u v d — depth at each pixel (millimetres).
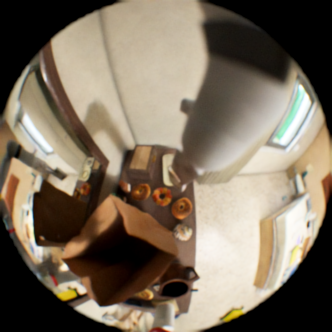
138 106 583
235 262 639
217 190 1314
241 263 589
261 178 1291
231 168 958
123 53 258
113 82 403
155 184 541
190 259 307
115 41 172
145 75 400
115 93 457
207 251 855
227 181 1294
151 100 548
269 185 1173
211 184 1333
